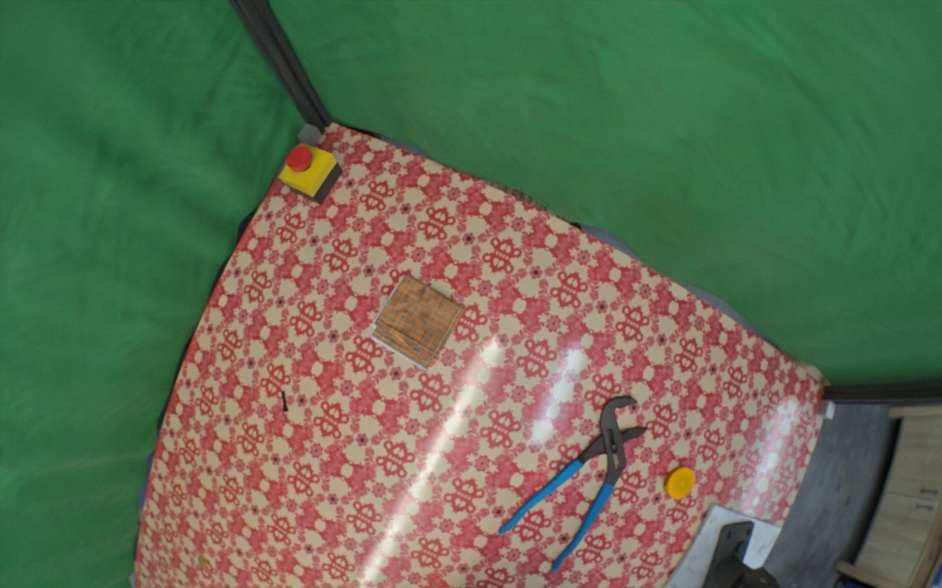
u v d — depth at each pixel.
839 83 0.118
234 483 0.453
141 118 0.255
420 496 0.453
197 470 0.454
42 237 0.181
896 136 0.106
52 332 0.223
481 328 0.495
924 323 0.183
